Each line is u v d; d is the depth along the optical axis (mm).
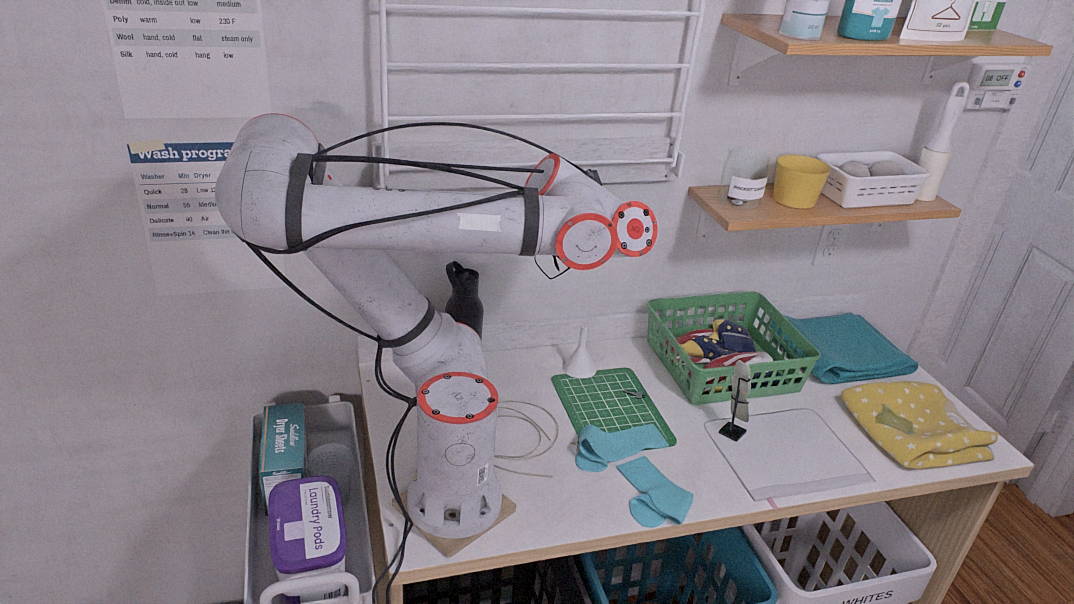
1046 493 2611
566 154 1423
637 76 1400
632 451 1377
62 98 1169
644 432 1421
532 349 1634
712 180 1560
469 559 1156
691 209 1583
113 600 1709
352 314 1496
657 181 1526
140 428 1501
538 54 1330
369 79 1275
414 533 1190
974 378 2850
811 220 1462
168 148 1246
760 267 1713
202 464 1584
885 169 1532
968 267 1867
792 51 1210
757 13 1399
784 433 1455
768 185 1585
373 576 1195
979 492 1539
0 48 1115
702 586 1814
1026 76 1604
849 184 1477
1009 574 2381
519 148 1392
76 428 1464
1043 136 2527
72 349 1380
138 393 1461
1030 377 2600
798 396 1564
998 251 2714
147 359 1429
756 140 1539
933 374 3048
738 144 1532
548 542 1195
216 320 1426
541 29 1309
